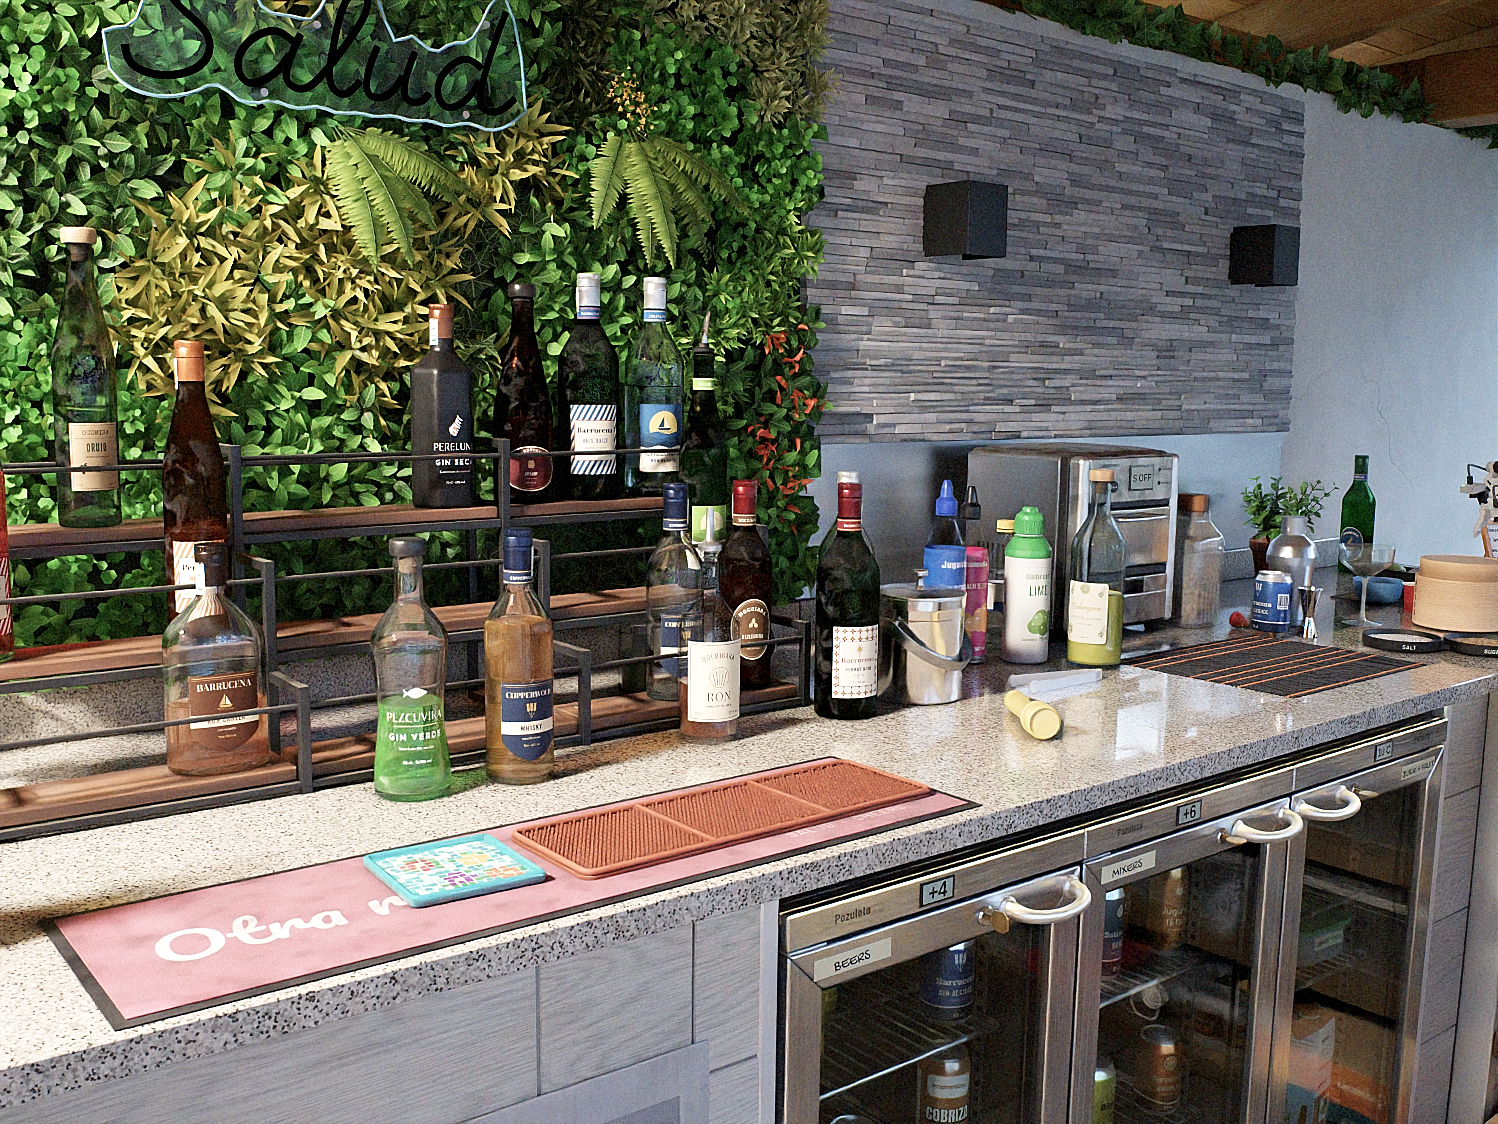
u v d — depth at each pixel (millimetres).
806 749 1729
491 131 1911
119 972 1051
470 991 1156
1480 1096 2323
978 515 2228
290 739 1741
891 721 1873
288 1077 1065
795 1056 1381
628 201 2003
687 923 1250
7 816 1342
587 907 1204
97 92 1614
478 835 1351
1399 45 4009
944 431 2576
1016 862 1555
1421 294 3655
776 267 2254
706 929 1304
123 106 1642
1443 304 3735
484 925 1158
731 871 1297
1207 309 3030
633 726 1778
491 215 1935
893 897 1439
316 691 1900
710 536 1741
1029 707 1794
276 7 1724
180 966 1065
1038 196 2661
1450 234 3719
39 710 1685
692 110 2109
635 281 2116
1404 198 3549
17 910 1174
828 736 1792
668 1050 1292
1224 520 3191
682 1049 1297
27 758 1634
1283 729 1848
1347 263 3412
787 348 2327
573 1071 1229
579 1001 1224
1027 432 2713
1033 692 2046
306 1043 1071
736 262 2266
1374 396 3560
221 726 1475
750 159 2220
